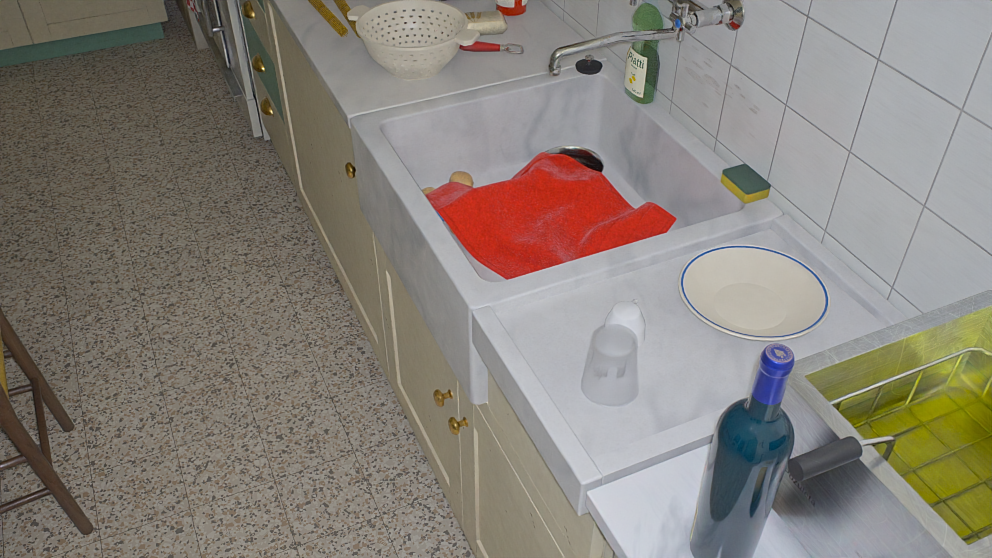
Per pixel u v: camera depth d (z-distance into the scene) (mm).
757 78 1495
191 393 2379
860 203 1354
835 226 1419
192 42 3900
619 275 1426
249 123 3245
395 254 1694
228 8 2914
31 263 2780
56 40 3753
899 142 1252
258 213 2975
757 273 1398
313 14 2088
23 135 3333
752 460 866
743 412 873
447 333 1498
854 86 1301
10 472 2187
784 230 1484
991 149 1119
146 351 2495
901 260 1309
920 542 832
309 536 2053
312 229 2911
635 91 1765
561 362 1276
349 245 2304
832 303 1368
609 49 1918
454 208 1698
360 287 2324
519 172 1847
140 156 3229
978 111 1122
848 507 918
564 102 1891
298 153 2664
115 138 3319
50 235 2885
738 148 1595
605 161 1931
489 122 1841
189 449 2240
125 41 3872
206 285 2704
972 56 1108
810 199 1456
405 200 1539
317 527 2071
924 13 1156
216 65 3744
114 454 2228
